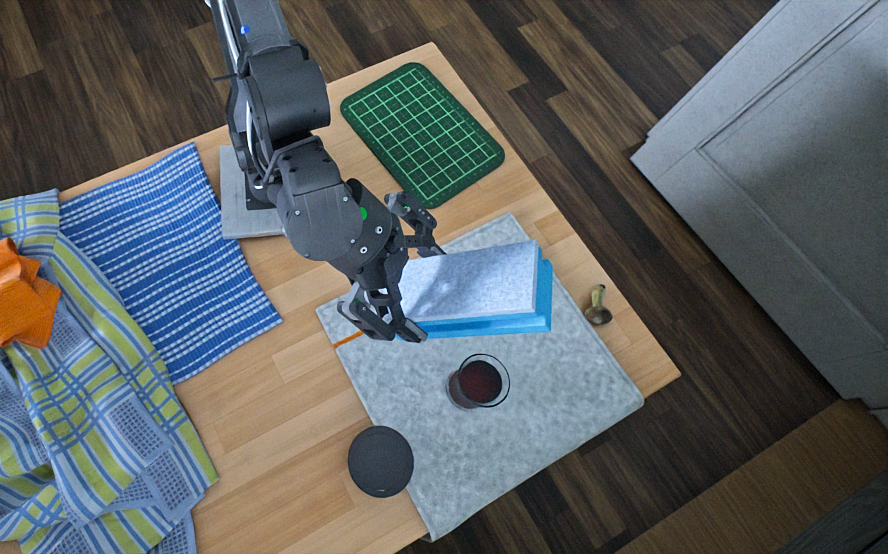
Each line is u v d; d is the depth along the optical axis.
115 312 0.743
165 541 0.656
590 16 2.218
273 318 0.773
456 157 0.887
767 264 1.640
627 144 1.973
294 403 0.731
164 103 2.001
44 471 0.682
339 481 0.693
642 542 1.458
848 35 1.231
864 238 1.377
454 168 0.878
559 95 2.055
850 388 1.580
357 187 0.498
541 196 0.865
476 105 0.934
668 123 1.729
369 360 0.752
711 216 1.740
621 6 2.244
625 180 1.912
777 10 1.442
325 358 0.755
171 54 2.093
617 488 1.514
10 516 0.628
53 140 1.927
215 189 0.858
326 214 0.414
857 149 1.305
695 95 1.606
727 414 1.600
